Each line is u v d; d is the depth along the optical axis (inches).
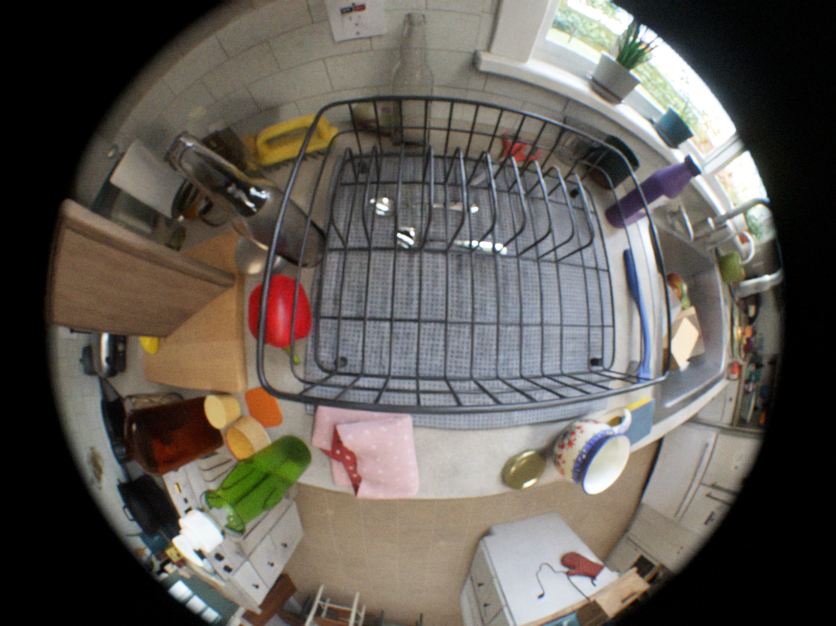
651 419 8.90
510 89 8.77
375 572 38.05
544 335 10.68
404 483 8.95
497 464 10.00
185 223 11.77
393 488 8.94
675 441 31.54
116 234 2.34
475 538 40.17
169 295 6.95
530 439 10.14
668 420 9.82
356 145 12.14
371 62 7.46
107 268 2.61
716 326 12.47
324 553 38.89
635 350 10.61
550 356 10.56
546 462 9.57
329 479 9.88
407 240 11.03
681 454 26.33
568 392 10.33
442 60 7.34
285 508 32.41
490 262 11.10
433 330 10.73
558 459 8.45
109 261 2.56
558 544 27.03
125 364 10.27
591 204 11.61
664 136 5.50
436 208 11.43
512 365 10.52
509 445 10.12
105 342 7.26
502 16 3.14
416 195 11.54
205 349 9.79
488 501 41.83
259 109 9.22
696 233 10.55
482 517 41.18
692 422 28.17
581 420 9.13
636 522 31.49
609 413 8.67
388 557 39.25
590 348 10.59
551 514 39.64
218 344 9.83
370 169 7.55
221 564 8.78
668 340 5.86
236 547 14.10
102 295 2.90
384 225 11.33
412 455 9.21
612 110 6.28
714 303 12.97
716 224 6.88
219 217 11.69
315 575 36.74
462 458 10.07
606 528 37.57
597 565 13.93
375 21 4.26
